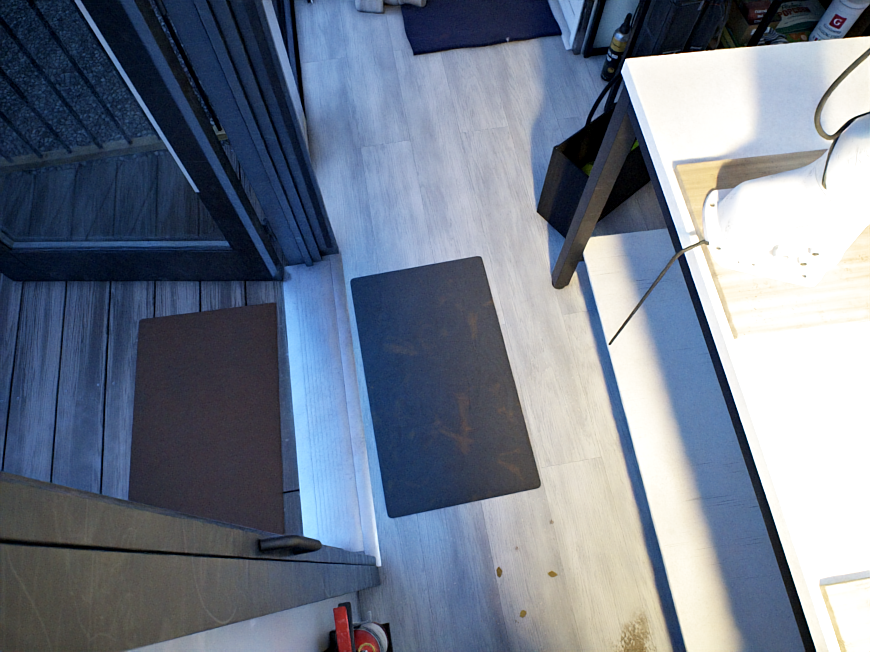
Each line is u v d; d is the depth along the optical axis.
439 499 1.638
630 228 1.978
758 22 2.071
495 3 2.396
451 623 1.520
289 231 1.751
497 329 1.836
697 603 1.319
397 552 1.589
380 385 1.769
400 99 2.210
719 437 1.466
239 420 1.732
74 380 1.791
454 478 1.660
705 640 1.290
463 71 2.261
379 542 1.600
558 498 1.639
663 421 1.484
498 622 1.519
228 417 1.736
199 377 1.785
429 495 1.642
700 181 0.967
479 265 1.924
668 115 1.042
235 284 1.913
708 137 1.022
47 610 0.231
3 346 1.837
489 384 1.766
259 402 1.753
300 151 1.466
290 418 1.738
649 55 2.023
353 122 2.169
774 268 0.892
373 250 1.956
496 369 1.784
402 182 2.062
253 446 1.701
